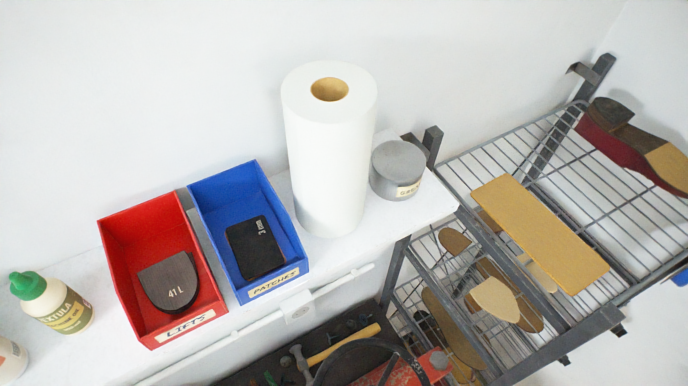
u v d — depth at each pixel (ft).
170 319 1.679
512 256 2.264
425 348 3.935
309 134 1.388
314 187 1.624
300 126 1.380
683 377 3.447
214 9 1.364
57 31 1.182
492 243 2.337
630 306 3.634
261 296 1.757
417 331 4.010
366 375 3.858
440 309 4.099
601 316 1.749
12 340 1.633
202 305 1.716
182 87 1.514
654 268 3.284
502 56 2.426
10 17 1.103
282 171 2.165
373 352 4.053
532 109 3.163
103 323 1.678
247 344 3.750
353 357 4.022
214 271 1.822
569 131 3.473
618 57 2.884
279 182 2.120
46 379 1.551
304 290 3.475
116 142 1.543
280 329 3.899
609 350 4.065
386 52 1.915
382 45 1.870
